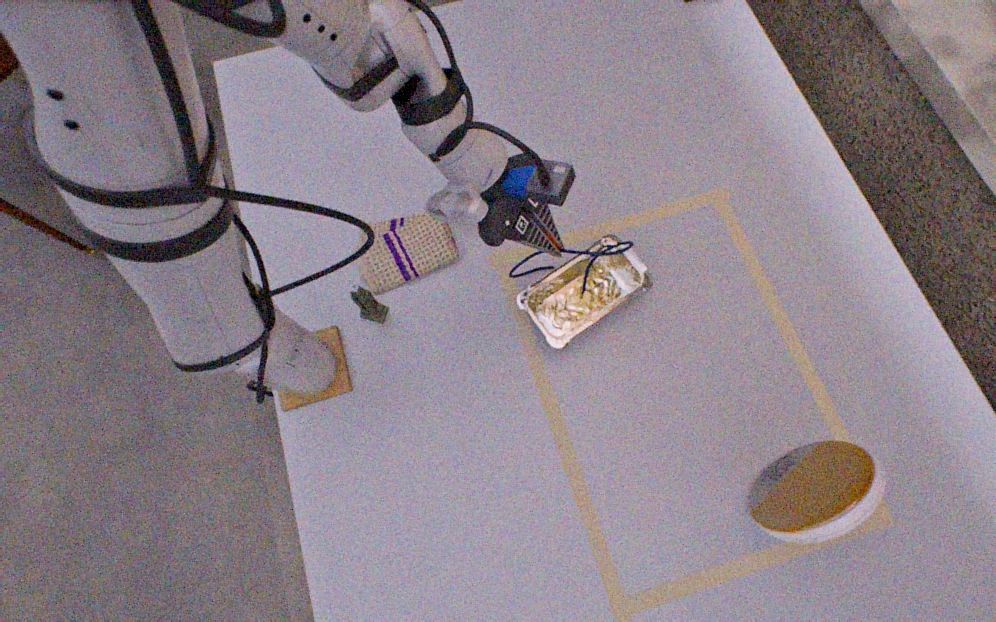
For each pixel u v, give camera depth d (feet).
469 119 1.626
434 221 2.773
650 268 2.775
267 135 3.058
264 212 2.902
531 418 2.540
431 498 2.432
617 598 2.296
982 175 3.009
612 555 2.350
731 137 3.020
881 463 2.459
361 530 2.393
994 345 3.401
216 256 1.223
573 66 3.188
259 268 1.670
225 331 1.495
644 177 2.945
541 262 2.792
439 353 2.645
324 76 1.341
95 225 1.004
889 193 3.813
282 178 2.968
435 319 2.700
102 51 0.703
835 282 2.740
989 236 3.224
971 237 3.333
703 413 2.539
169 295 1.245
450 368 2.620
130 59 0.740
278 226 2.875
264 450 5.383
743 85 3.132
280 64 3.216
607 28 3.276
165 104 0.841
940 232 3.525
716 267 2.773
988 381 3.515
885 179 3.810
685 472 2.456
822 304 2.703
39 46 0.657
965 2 3.123
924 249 3.678
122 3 0.677
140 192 0.928
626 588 2.308
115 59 0.723
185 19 7.160
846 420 2.522
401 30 1.386
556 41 3.249
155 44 0.709
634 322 2.684
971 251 3.360
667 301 2.717
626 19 3.297
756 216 2.863
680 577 2.320
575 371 2.609
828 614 2.269
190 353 1.509
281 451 5.379
